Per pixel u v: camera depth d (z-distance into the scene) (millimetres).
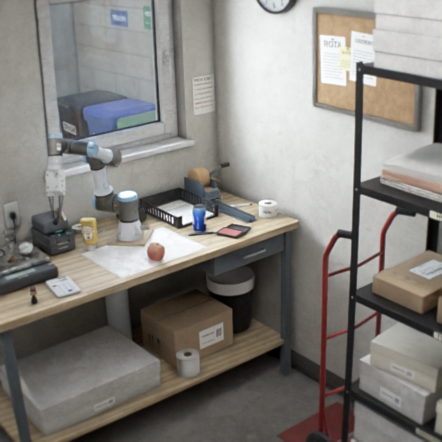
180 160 3985
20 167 3414
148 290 4088
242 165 3983
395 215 3081
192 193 3895
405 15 2294
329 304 3709
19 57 3260
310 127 3500
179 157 3975
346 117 3302
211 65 3940
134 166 3812
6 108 3290
